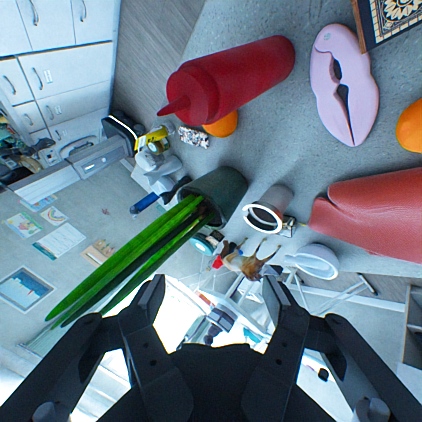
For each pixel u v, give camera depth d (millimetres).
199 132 398
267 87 217
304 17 208
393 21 158
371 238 341
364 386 74
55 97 1447
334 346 98
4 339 1965
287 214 445
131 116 2055
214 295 1732
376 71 206
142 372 68
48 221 2337
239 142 376
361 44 177
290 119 291
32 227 2251
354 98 220
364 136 241
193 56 307
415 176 229
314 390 1636
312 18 205
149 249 324
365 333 1739
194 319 2934
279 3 211
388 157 255
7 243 2119
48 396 65
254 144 360
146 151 540
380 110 226
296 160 334
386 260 377
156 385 62
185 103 156
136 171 765
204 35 276
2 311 1997
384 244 334
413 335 1362
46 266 2244
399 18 156
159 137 428
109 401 2281
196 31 278
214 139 408
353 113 230
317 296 2339
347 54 198
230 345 87
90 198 2614
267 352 77
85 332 89
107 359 2410
